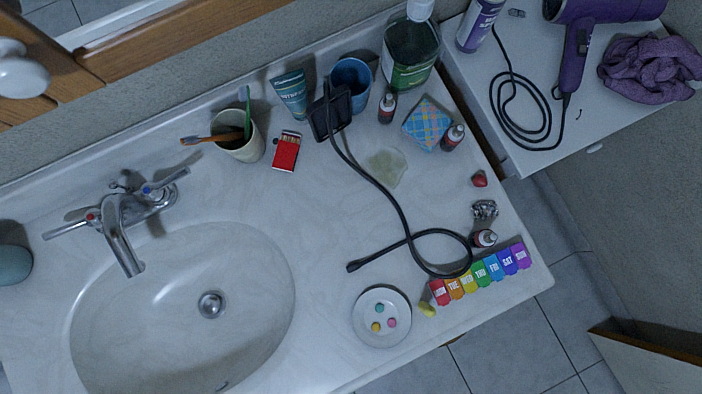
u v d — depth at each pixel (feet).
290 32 1.963
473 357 4.730
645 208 3.527
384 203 2.306
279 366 2.163
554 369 4.708
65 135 1.887
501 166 2.679
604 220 4.149
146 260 2.465
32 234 2.279
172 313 2.662
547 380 4.688
